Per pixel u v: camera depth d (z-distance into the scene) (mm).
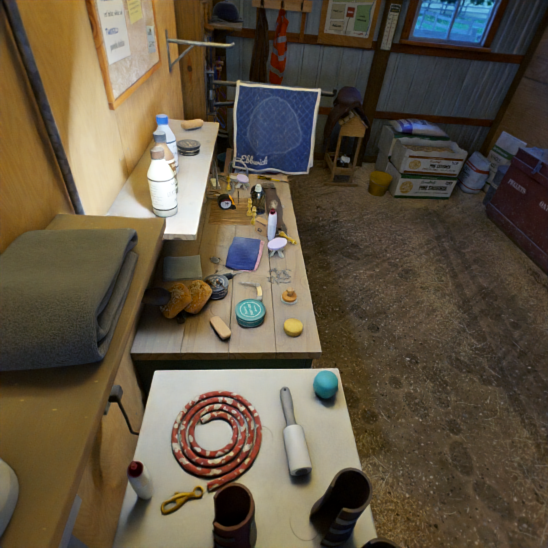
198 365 1163
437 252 3190
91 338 381
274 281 1386
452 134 4606
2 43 491
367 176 4392
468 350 2311
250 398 950
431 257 3119
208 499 757
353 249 3107
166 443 839
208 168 1131
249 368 1196
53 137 597
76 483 321
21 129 536
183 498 746
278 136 2086
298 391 979
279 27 3584
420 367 2169
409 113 4355
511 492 1651
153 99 1297
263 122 2000
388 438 1801
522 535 1519
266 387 980
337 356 2177
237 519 734
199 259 1440
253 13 3600
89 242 493
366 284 2746
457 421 1909
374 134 4534
